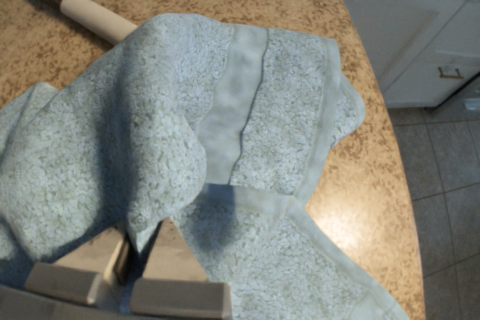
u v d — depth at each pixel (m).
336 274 0.139
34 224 0.106
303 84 0.154
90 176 0.121
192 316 0.070
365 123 0.171
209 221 0.116
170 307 0.071
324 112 0.150
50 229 0.107
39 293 0.072
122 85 0.108
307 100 0.152
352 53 0.186
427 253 1.054
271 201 0.108
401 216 0.155
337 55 0.158
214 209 0.116
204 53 0.149
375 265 0.146
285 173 0.139
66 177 0.117
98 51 0.174
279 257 0.139
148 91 0.100
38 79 0.166
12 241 0.130
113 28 0.160
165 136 0.099
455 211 1.117
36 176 0.111
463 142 1.229
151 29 0.112
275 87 0.154
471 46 0.706
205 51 0.149
